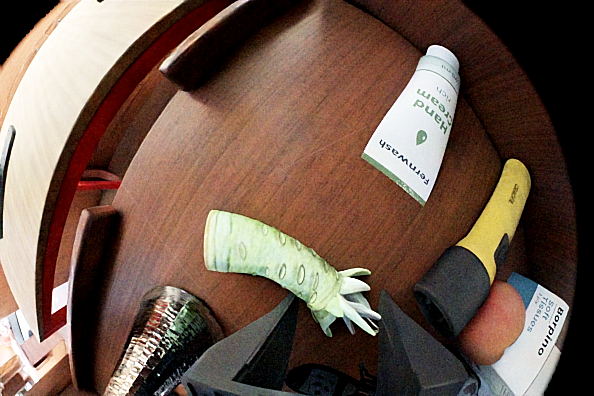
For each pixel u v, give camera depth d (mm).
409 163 104
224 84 108
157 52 98
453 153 100
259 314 143
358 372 151
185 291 140
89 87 81
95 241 122
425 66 66
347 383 128
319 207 123
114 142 900
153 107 883
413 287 129
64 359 215
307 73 101
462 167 101
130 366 84
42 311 173
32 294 144
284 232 128
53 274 173
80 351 167
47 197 108
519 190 60
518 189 61
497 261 71
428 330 136
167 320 118
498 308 73
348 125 108
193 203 129
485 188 100
